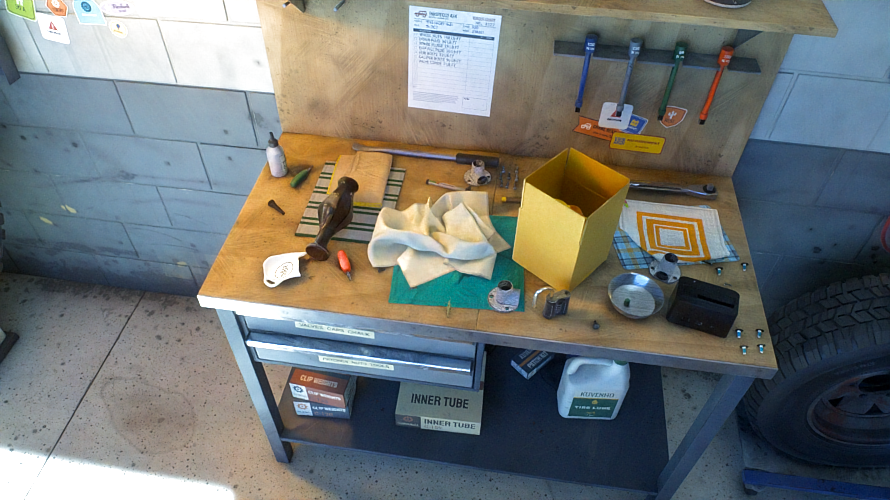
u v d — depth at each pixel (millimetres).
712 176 1691
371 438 1952
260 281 1432
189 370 2321
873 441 1887
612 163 1716
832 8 1369
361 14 1511
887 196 1701
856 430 1909
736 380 1384
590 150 1696
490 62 1552
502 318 1367
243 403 2231
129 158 2035
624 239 1526
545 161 1727
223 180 2040
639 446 1938
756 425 1896
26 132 2018
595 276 1449
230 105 1816
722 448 2126
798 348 1671
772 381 1735
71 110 1921
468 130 1709
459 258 1450
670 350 1313
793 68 1482
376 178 1652
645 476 1874
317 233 1530
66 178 2149
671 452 2116
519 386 2080
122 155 2030
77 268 2529
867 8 1356
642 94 1552
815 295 1711
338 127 1768
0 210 2332
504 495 2016
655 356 1313
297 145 1768
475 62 1558
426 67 1589
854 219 1774
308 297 1402
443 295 1407
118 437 2138
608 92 1562
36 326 2448
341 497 2008
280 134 1869
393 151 1729
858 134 1580
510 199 1606
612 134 1648
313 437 1953
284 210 1590
